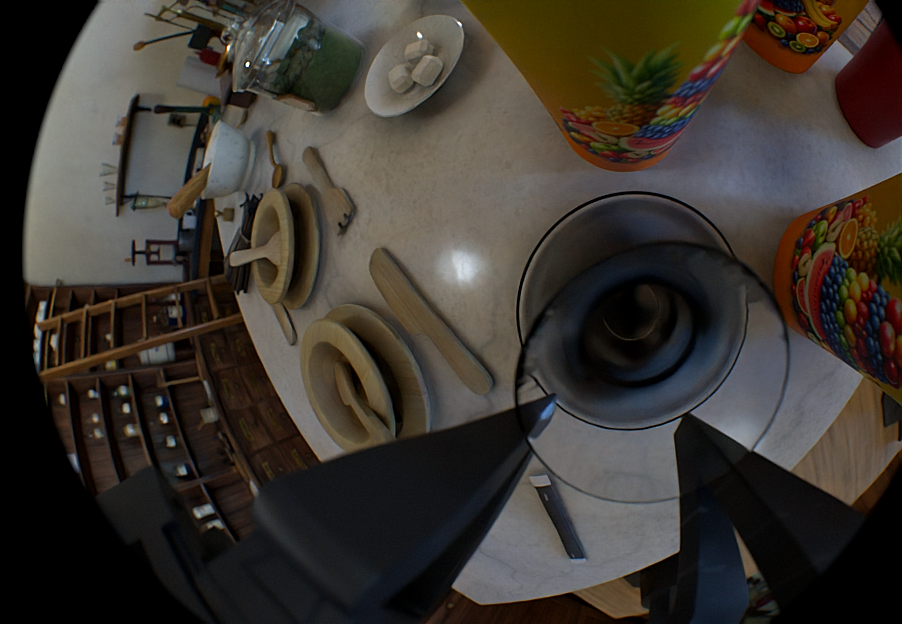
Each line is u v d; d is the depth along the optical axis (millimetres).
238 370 1128
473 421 53
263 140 321
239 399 997
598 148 98
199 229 1040
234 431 836
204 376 938
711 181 104
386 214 189
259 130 337
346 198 203
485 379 148
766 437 80
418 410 162
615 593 226
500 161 152
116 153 519
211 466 741
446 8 172
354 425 179
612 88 50
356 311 186
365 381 151
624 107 58
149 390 706
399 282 174
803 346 76
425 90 170
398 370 169
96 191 452
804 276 61
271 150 277
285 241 197
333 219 208
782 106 79
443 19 149
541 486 133
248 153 317
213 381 947
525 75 69
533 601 769
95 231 511
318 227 217
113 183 570
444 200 168
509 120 149
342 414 186
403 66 166
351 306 189
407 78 166
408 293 171
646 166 115
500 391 152
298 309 249
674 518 98
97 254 557
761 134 88
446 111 168
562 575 125
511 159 149
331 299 220
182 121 860
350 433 172
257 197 288
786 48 58
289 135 273
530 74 63
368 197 198
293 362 263
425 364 175
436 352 171
